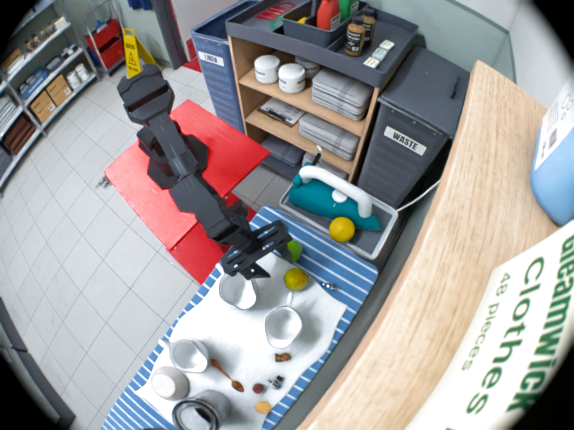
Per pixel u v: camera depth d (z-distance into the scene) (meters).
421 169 1.054
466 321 0.110
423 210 1.304
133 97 0.492
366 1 1.066
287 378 0.619
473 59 0.969
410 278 0.122
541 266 0.075
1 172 1.823
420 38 1.070
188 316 0.691
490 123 0.166
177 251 1.671
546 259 0.073
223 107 1.545
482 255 0.125
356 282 0.728
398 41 0.983
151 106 0.497
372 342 0.110
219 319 0.689
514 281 0.091
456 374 0.088
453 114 0.855
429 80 0.934
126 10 2.016
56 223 1.770
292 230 0.796
